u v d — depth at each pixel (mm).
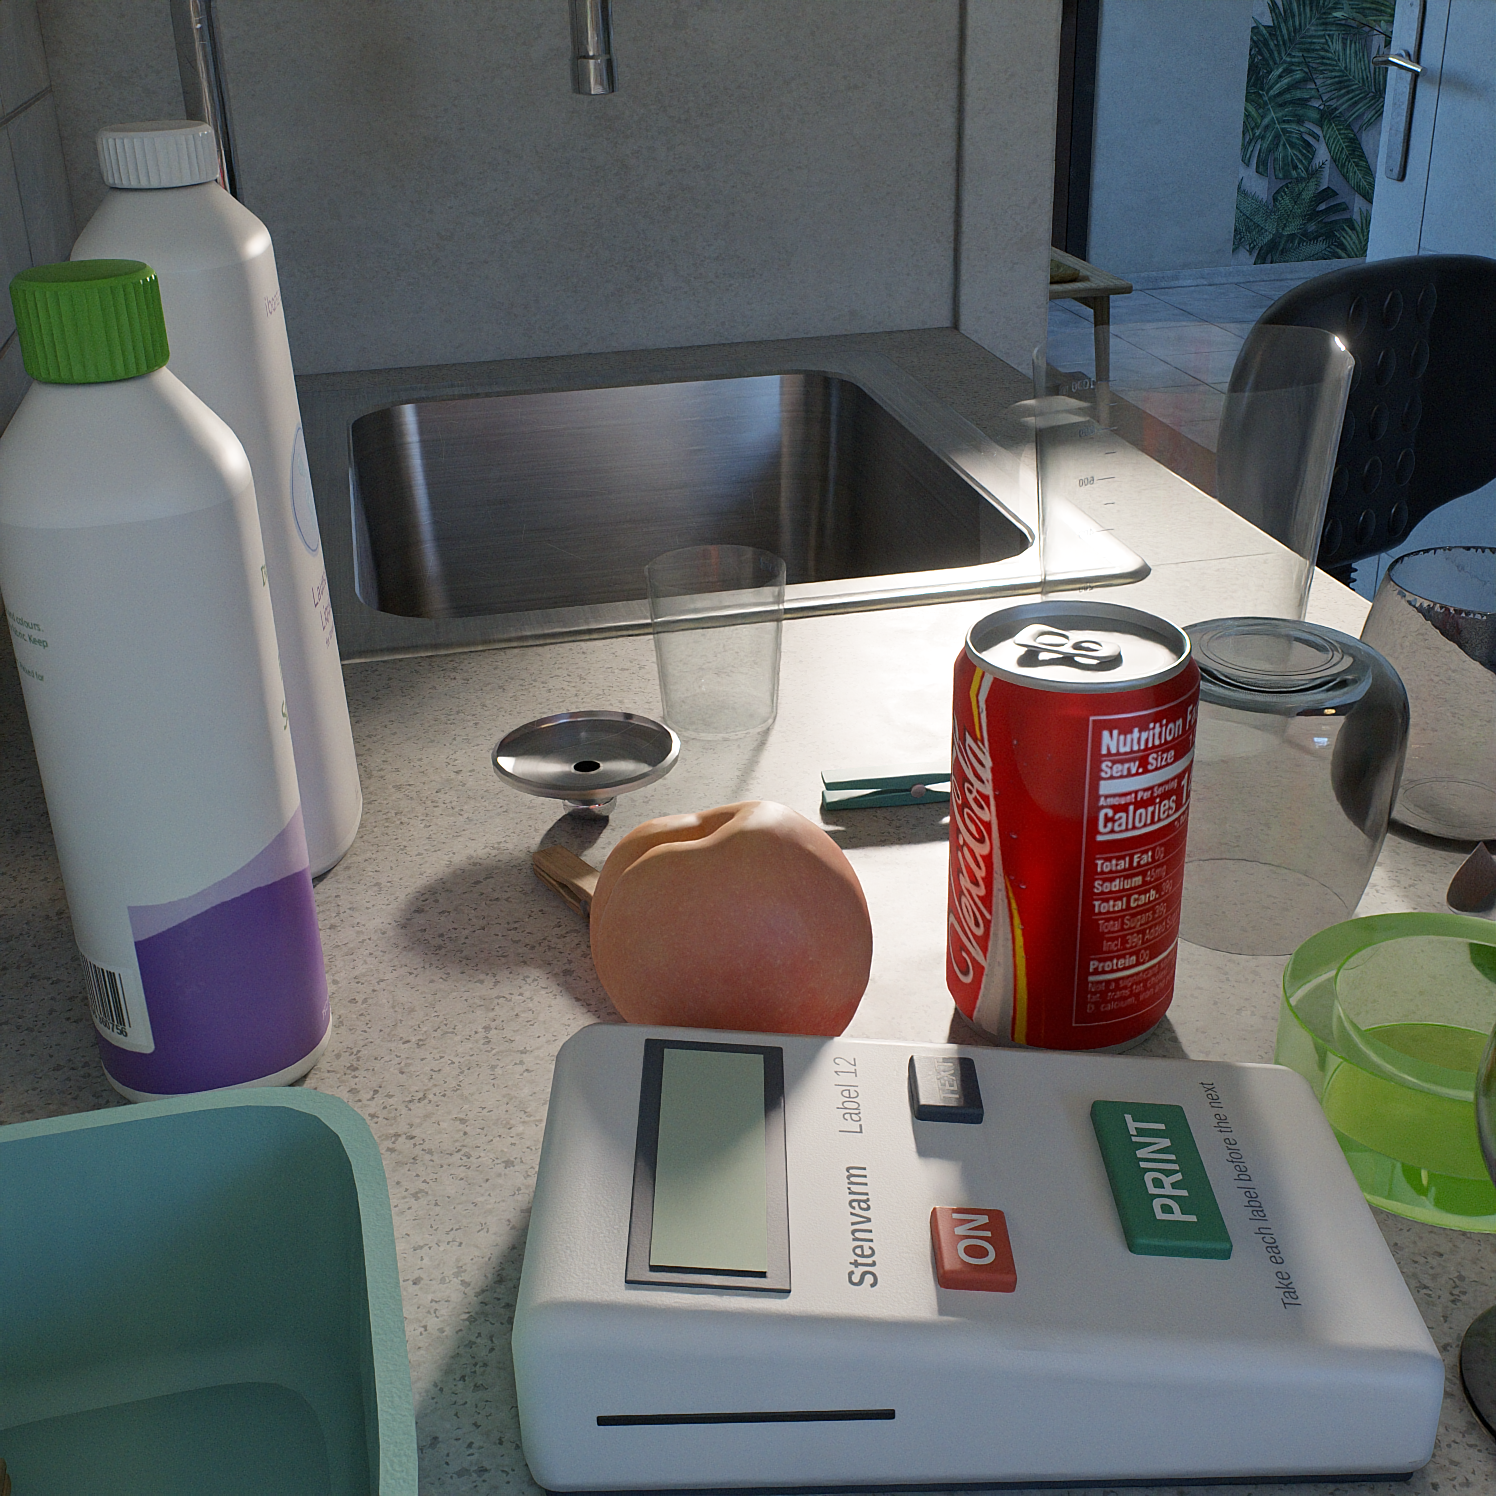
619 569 1292
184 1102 392
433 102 1246
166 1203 396
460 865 631
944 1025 534
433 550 1257
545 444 1248
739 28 1269
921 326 1386
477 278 1301
